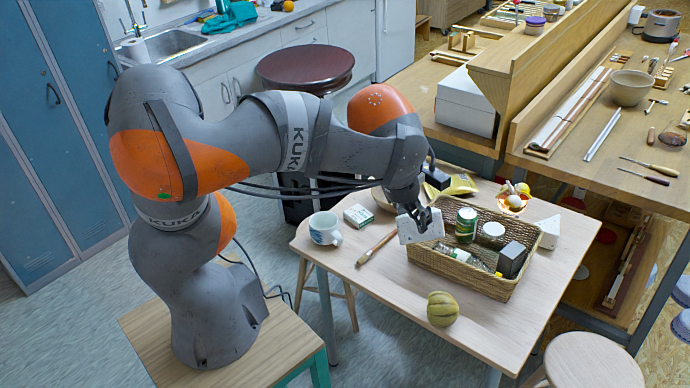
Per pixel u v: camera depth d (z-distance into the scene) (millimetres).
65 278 2535
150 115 643
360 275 1452
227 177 699
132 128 636
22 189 2228
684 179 1554
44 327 2286
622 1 2479
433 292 1278
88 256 2634
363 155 780
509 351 1218
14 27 1976
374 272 1459
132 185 654
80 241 2554
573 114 1863
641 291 2028
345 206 1718
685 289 2151
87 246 2597
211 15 3011
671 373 1919
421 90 2150
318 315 2248
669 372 1923
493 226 1439
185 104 680
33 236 2347
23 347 2202
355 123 837
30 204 2281
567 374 1469
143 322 1330
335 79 2688
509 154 1733
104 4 2691
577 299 2015
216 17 2936
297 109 743
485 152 1771
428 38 4896
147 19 2917
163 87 670
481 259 1466
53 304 2397
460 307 1336
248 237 2707
